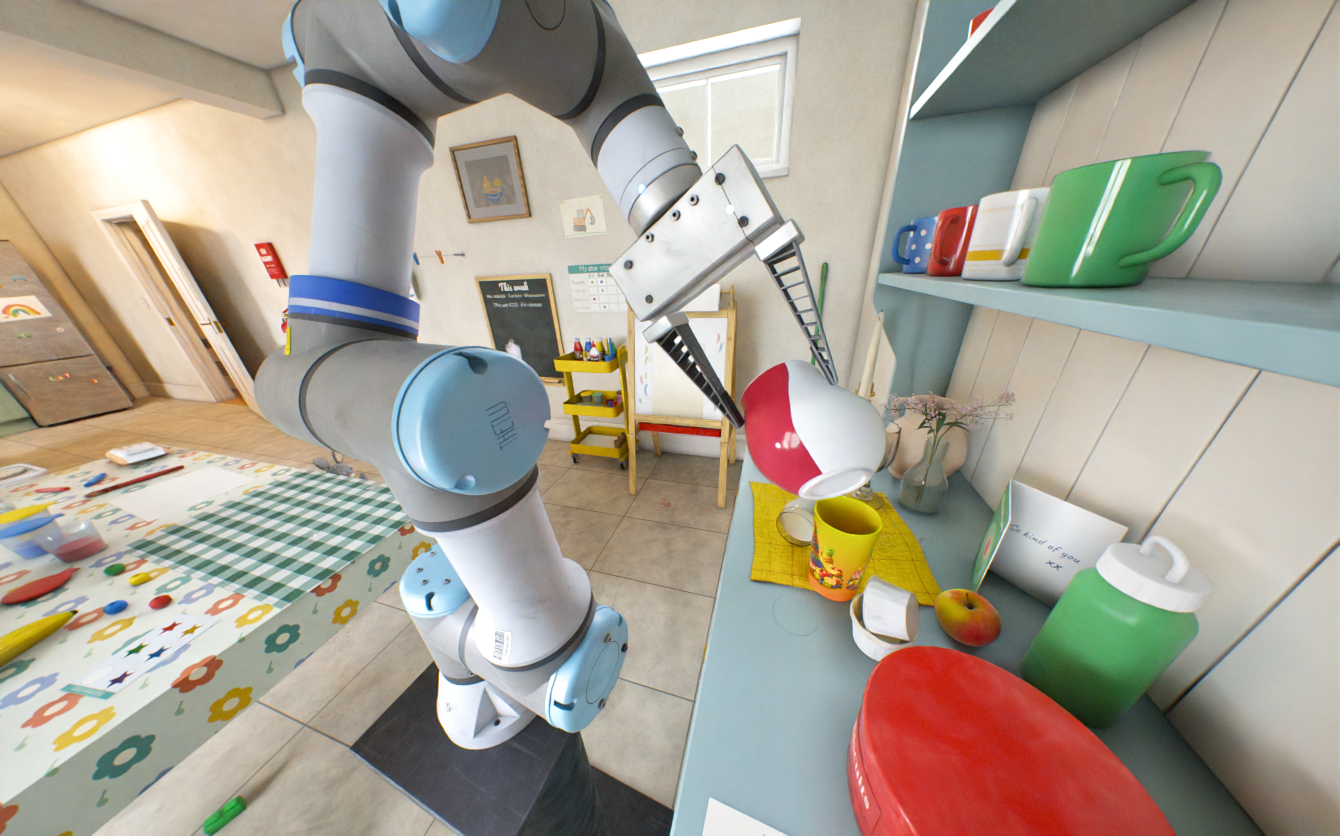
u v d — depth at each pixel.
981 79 0.512
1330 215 0.265
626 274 0.262
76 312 4.171
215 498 1.005
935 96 0.560
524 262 2.367
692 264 0.239
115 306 4.086
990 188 0.663
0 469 1.237
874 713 0.276
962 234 0.514
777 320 2.057
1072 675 0.329
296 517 0.904
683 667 1.225
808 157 1.705
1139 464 0.386
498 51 0.166
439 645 0.313
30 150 3.359
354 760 1.028
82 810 0.467
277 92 2.369
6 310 3.472
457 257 2.500
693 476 2.331
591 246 2.191
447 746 0.369
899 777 0.242
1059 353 0.507
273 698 1.192
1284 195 0.291
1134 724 0.339
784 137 1.799
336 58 0.187
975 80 0.514
